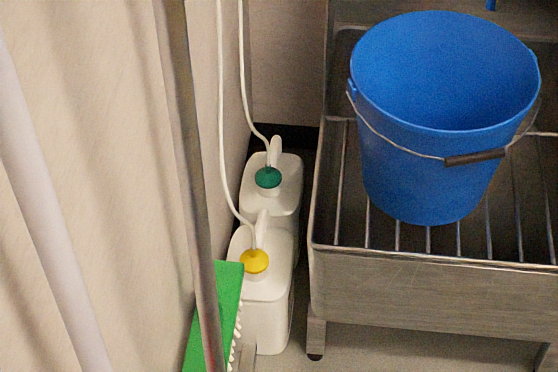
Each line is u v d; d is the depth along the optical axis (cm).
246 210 164.7
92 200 77.8
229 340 125.3
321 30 177.0
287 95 192.5
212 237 152.2
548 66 174.1
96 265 80.8
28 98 60.3
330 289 142.9
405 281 138.1
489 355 166.7
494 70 133.9
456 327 148.2
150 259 103.7
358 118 127.8
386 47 134.4
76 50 69.8
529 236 164.6
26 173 46.8
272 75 188.4
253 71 188.1
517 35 172.1
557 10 165.4
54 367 71.1
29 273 63.5
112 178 83.8
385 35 132.7
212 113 140.6
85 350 61.9
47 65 63.5
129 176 90.3
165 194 109.2
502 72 132.6
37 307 65.8
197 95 125.7
